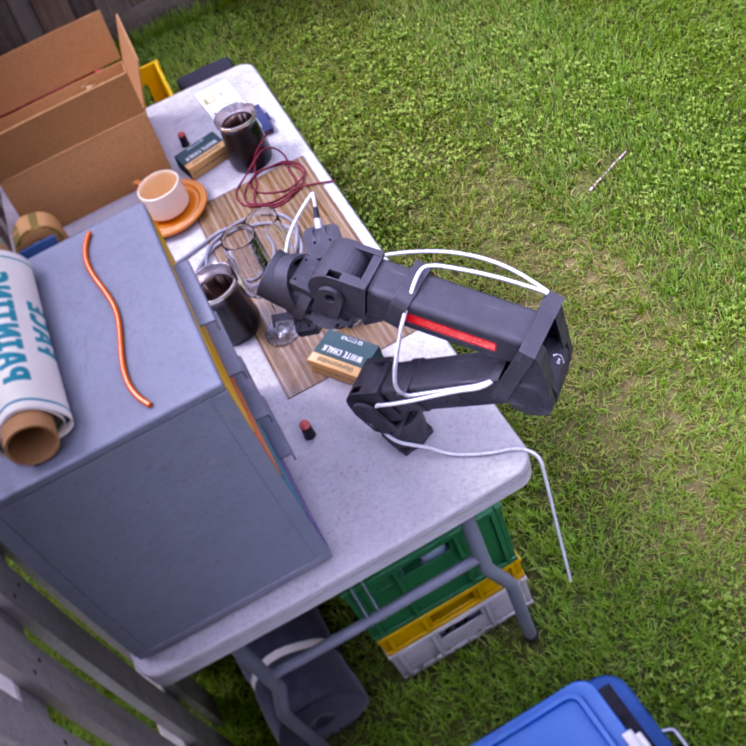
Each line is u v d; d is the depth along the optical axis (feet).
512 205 8.798
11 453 2.770
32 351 2.992
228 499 3.366
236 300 4.701
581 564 6.303
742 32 10.358
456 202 8.895
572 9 10.832
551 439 7.029
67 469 2.849
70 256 3.518
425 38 10.785
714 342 7.509
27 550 2.933
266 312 4.977
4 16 10.330
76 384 3.067
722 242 8.219
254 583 3.741
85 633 4.028
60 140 5.275
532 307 7.934
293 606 3.837
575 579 6.188
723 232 8.183
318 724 5.374
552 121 9.547
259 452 3.313
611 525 6.477
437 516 4.069
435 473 4.223
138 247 3.516
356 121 9.771
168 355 3.127
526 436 7.067
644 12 10.749
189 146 5.895
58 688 3.329
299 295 3.658
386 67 10.518
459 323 3.473
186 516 3.291
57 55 5.757
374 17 11.273
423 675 5.806
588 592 6.132
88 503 2.985
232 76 6.566
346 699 5.371
